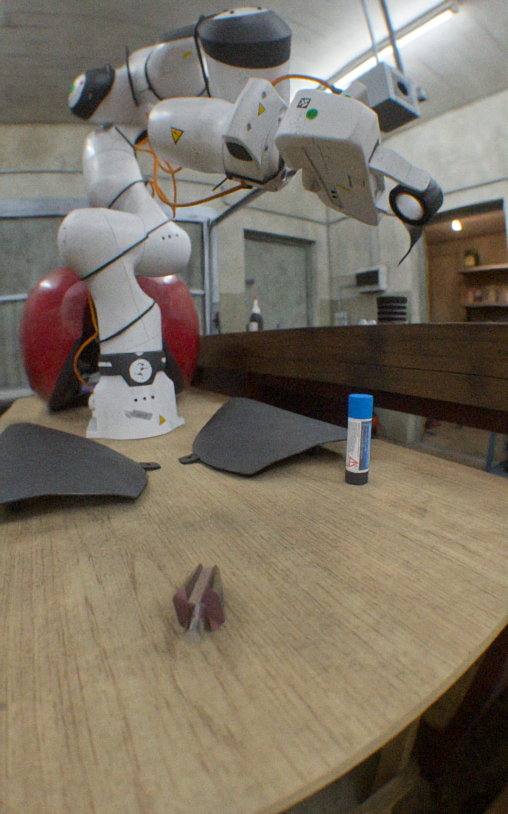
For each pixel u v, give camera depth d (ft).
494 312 12.162
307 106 0.643
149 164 8.379
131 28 4.182
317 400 4.019
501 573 0.612
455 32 3.697
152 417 1.893
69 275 2.205
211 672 0.465
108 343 1.802
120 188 1.746
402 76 1.705
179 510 1.036
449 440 10.038
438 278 14.320
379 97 1.744
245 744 0.339
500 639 1.291
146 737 0.343
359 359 1.932
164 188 8.727
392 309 1.923
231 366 3.416
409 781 1.138
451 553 0.722
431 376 1.520
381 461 1.393
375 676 0.431
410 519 0.907
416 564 0.703
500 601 0.531
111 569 0.732
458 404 1.542
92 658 0.475
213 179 9.318
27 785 0.238
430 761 1.564
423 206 0.801
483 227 10.993
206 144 0.972
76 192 7.672
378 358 1.805
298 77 0.867
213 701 0.410
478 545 0.733
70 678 0.427
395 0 3.314
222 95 0.997
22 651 0.463
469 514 0.890
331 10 3.831
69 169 7.435
